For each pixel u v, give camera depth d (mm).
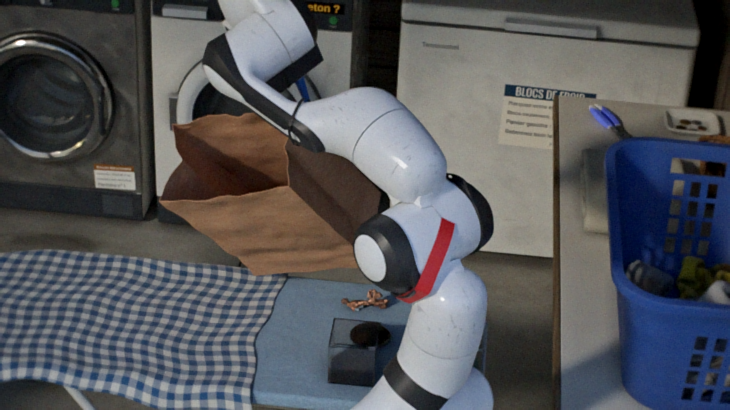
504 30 4133
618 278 2383
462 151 4338
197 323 2705
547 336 4206
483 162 4349
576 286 2839
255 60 2130
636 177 2822
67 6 4241
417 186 1991
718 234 2860
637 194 2836
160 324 2697
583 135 3377
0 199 4636
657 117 3474
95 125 4396
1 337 2638
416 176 1983
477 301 2016
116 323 2693
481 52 4162
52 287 2781
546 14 4086
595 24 4072
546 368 4075
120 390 2550
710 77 4447
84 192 4585
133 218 4616
